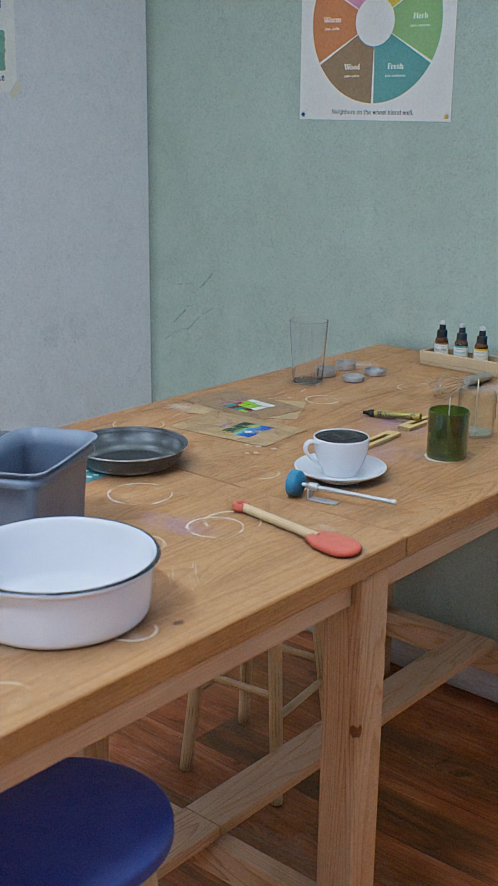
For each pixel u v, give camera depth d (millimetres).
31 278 3165
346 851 1835
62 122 3139
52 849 1386
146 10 3284
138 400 3582
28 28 2994
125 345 3491
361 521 1716
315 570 1534
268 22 3012
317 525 1697
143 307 3517
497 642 2860
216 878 2302
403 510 1764
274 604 1441
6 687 1220
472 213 2742
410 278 2895
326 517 1730
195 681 1463
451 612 3037
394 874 2321
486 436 2162
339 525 1698
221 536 1650
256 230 3192
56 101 3110
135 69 3301
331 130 2956
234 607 1419
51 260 3206
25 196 3094
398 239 2894
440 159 2767
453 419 1981
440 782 2637
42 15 3019
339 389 2501
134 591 1328
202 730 2841
